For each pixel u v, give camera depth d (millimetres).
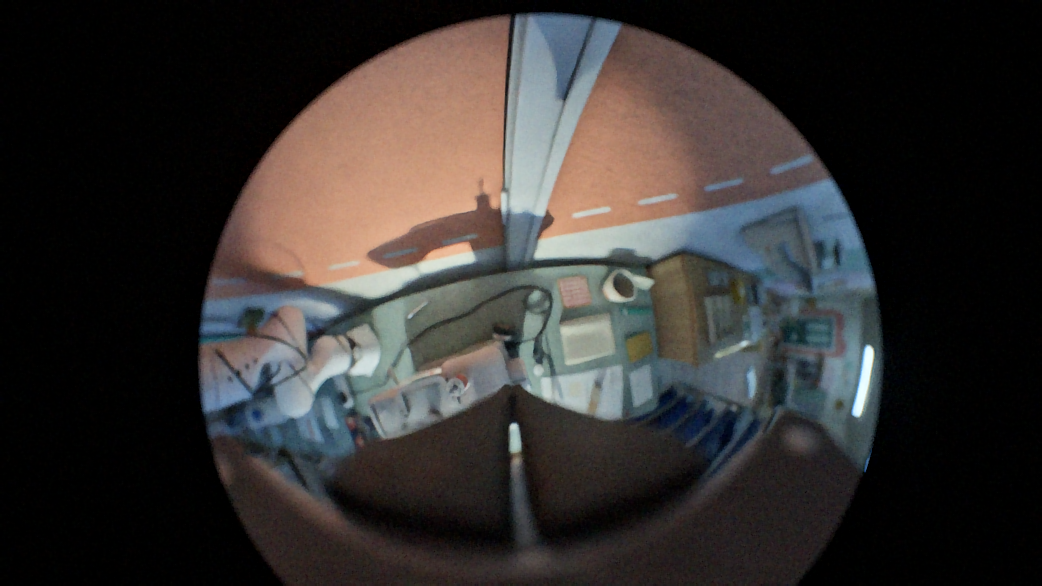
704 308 507
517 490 1446
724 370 1814
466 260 466
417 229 249
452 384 236
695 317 501
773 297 948
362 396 487
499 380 287
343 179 64
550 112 73
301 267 128
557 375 602
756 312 626
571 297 576
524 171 167
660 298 662
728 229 260
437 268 458
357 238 180
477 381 281
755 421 484
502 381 289
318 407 431
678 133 71
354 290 349
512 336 513
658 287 656
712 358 541
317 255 140
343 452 476
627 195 237
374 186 106
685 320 554
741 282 502
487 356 284
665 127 70
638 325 635
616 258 614
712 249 421
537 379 593
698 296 495
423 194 169
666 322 661
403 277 428
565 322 575
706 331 519
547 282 563
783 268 186
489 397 63
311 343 401
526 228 336
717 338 532
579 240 450
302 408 164
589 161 160
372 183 100
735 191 122
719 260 515
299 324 162
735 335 574
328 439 448
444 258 412
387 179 108
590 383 624
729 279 536
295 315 148
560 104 63
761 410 2037
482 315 543
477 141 108
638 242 459
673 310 605
